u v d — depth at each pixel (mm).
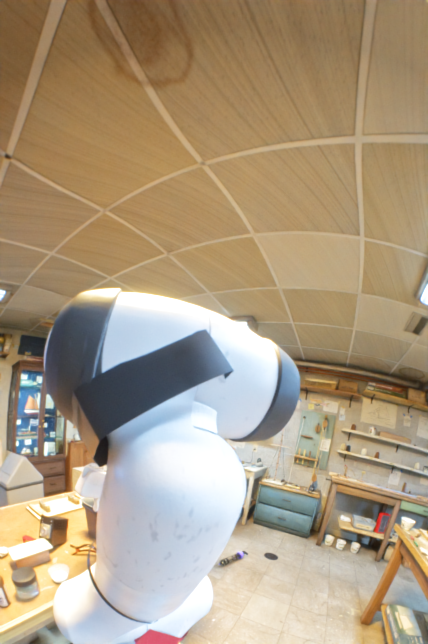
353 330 1641
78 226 528
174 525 118
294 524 2897
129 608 189
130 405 115
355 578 2024
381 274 767
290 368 170
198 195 456
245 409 165
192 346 123
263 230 716
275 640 1258
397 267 626
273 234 735
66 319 93
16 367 1924
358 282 954
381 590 1302
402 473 2540
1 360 1819
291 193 372
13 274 726
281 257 945
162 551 128
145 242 852
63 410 125
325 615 1501
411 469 2349
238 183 356
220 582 1804
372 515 2816
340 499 2989
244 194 435
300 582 1916
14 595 393
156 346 117
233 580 1853
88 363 105
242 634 1290
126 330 108
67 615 227
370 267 752
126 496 117
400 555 1219
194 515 118
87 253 844
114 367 112
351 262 783
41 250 614
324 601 1667
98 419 111
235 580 1857
